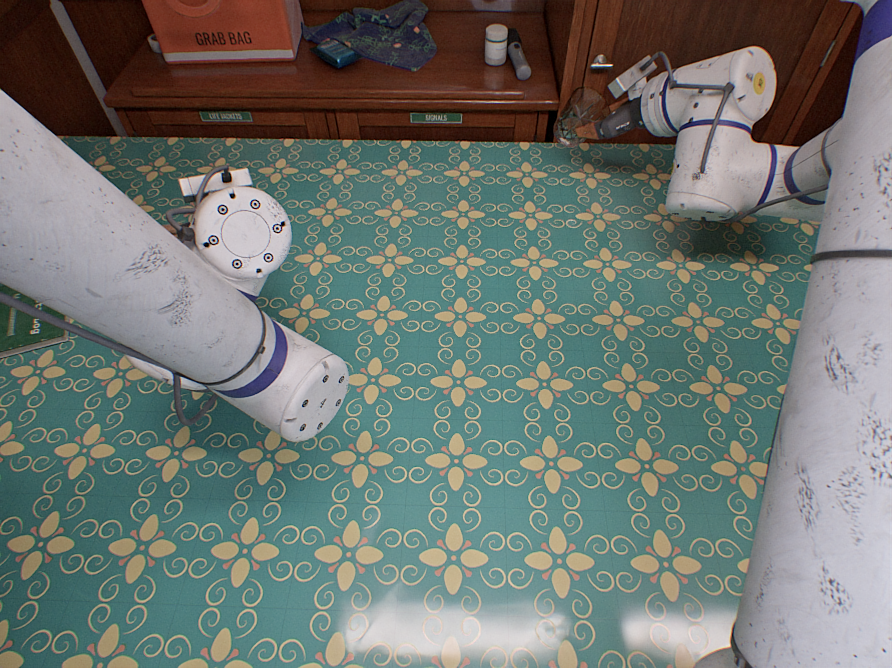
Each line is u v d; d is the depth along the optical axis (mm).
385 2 1511
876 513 274
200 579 666
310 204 1089
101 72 1697
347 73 1323
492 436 780
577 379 837
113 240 337
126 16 1569
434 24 1479
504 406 809
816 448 299
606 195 1101
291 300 936
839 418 289
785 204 810
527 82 1293
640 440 775
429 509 717
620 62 1198
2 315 898
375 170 1154
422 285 956
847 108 318
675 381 834
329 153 1191
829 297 304
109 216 333
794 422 317
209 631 632
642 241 1020
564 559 678
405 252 1005
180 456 764
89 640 627
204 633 630
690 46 1168
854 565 279
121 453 767
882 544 272
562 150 1194
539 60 1357
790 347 872
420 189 1115
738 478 740
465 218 1061
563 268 979
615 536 695
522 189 1114
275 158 1181
